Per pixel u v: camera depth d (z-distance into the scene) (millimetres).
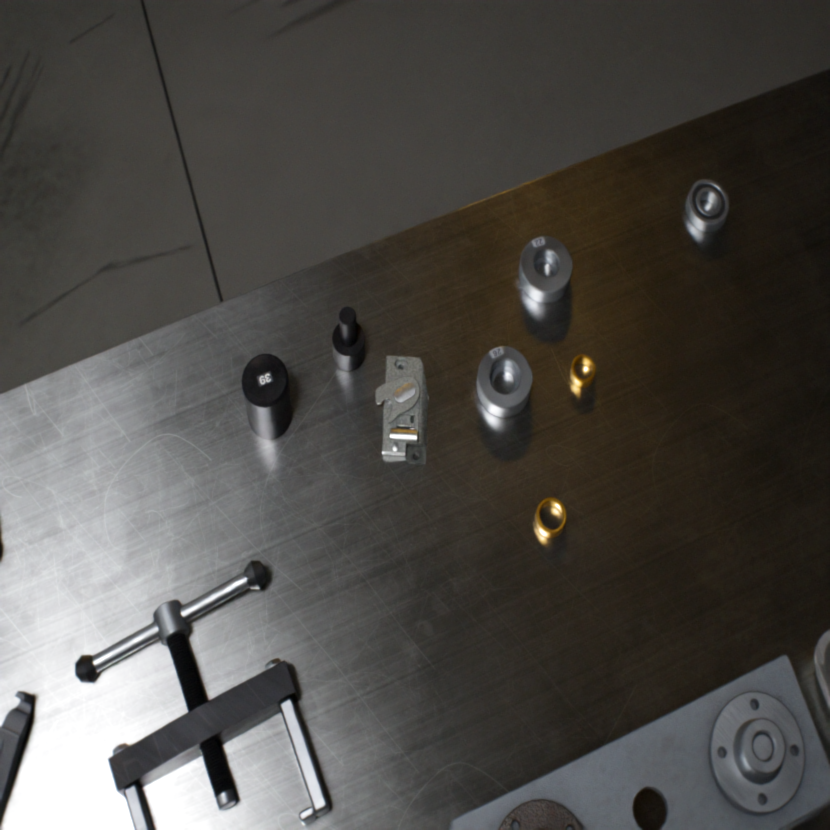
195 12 2315
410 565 997
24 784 930
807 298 1089
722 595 993
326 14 2318
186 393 1045
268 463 1025
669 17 2334
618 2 2343
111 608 980
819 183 1132
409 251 1097
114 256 2130
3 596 981
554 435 1039
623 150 1139
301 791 934
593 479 1026
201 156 2203
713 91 2276
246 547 1000
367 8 2324
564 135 2233
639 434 1040
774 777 824
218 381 1050
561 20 2324
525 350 1065
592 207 1116
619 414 1046
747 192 1126
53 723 947
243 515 1009
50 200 2167
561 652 975
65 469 1020
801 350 1071
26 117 2228
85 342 2072
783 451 1038
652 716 958
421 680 965
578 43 2306
